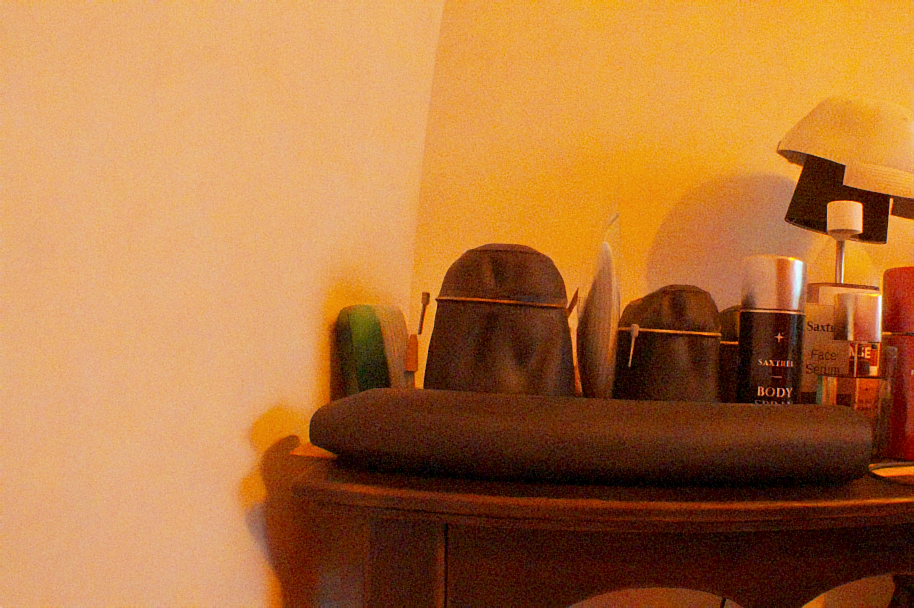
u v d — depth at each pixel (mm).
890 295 445
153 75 208
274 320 359
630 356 442
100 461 192
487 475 337
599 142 825
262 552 340
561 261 814
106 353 195
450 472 331
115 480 201
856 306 418
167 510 237
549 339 431
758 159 846
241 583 308
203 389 271
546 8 826
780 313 427
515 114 816
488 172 809
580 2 831
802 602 353
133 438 213
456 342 414
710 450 336
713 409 356
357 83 482
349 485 300
